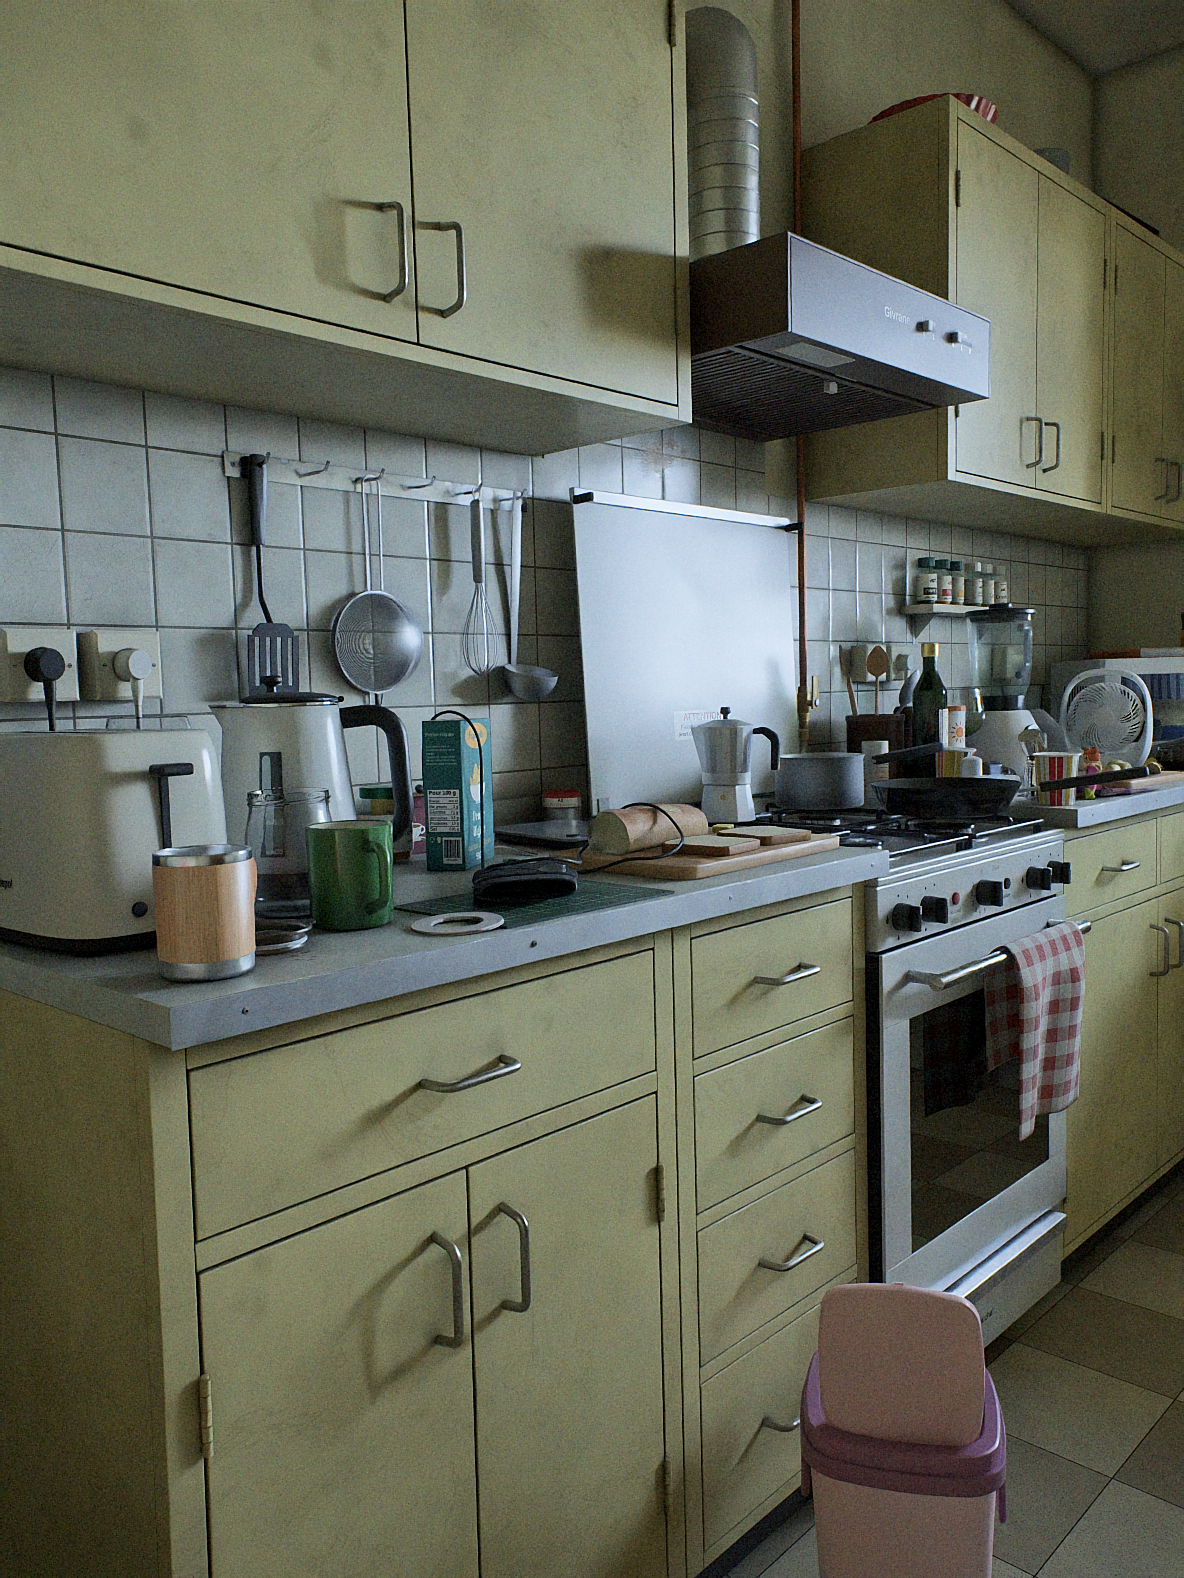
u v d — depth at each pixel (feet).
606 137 5.246
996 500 8.482
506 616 6.343
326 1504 3.406
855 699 8.257
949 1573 4.254
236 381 4.784
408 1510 3.618
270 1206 3.239
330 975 3.205
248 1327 3.205
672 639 6.981
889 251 7.691
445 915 3.880
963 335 6.604
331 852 3.722
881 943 5.383
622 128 5.316
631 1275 4.311
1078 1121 7.166
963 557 9.938
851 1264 5.383
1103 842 7.302
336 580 5.580
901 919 5.403
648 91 5.429
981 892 5.994
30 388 4.581
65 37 3.601
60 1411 3.480
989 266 7.814
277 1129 3.246
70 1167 3.323
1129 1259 7.687
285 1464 3.304
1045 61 10.686
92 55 3.658
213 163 3.945
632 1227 4.306
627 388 5.398
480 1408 3.811
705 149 6.628
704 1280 4.618
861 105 8.622
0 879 3.665
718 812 6.416
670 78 5.532
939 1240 5.821
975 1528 4.236
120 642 4.716
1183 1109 8.486
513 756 6.414
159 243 3.822
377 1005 3.467
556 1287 4.038
